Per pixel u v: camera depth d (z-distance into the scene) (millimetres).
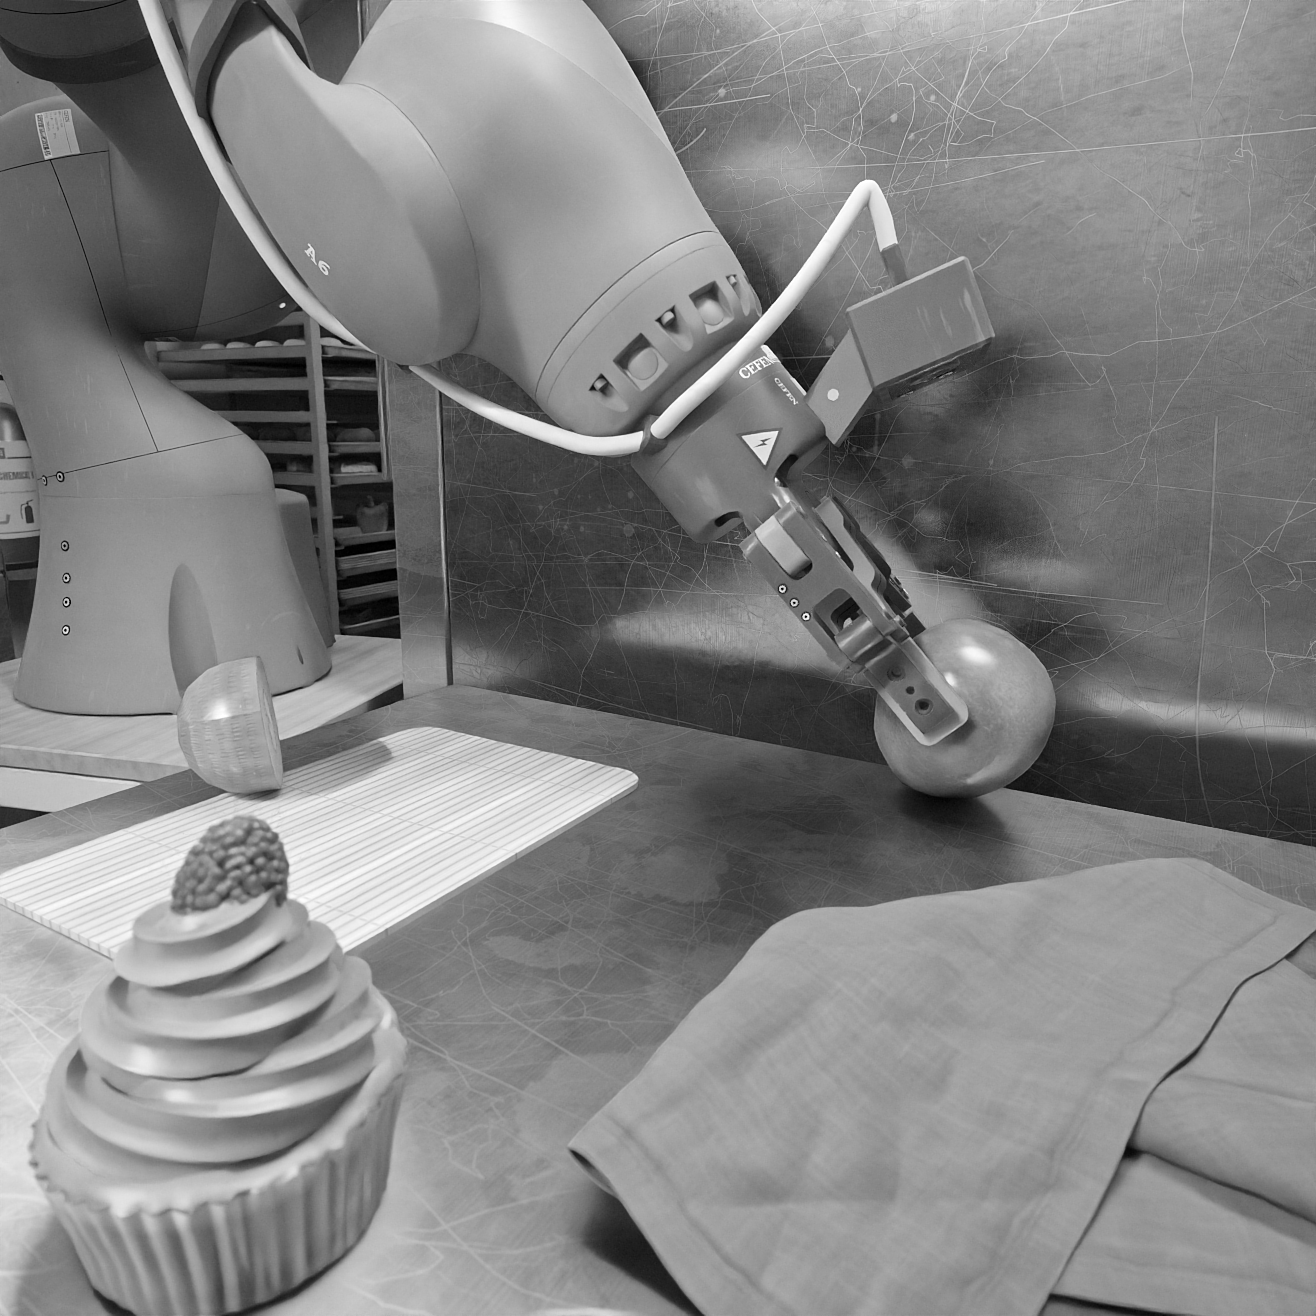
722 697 583
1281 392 411
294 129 336
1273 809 444
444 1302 169
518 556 641
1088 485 457
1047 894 291
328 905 302
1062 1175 194
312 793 393
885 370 353
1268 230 403
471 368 630
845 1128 207
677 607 586
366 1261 177
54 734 665
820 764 443
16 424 2194
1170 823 381
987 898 283
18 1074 227
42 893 307
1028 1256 177
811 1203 188
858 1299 168
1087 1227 185
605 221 356
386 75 344
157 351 2653
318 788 398
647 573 592
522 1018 250
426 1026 247
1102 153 427
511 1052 237
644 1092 199
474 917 301
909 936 259
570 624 630
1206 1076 220
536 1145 206
